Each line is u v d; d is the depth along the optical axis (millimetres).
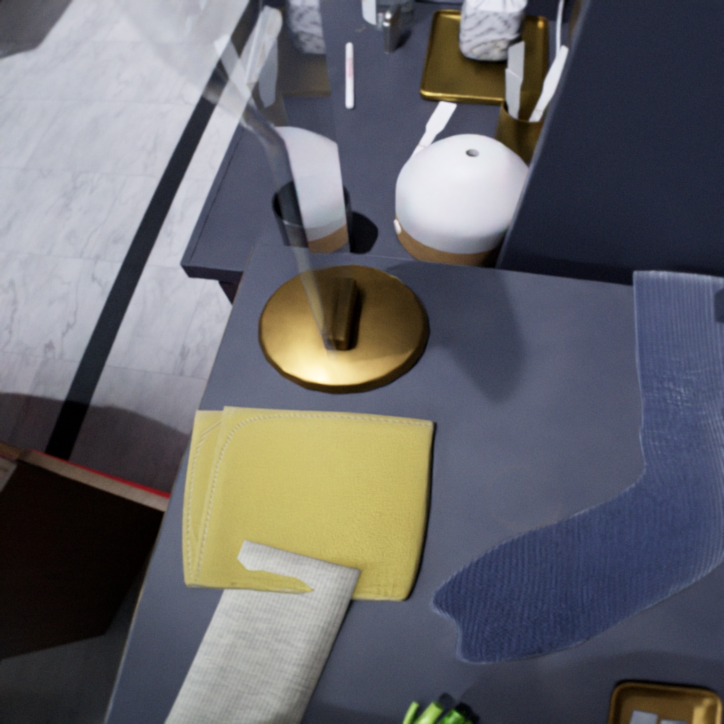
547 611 386
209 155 1698
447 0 810
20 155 1742
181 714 370
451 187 527
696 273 506
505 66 745
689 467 413
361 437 426
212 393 461
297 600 392
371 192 679
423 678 377
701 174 384
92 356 1467
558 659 378
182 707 372
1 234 1628
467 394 451
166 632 395
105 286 1543
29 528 818
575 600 388
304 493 414
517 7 665
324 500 410
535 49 757
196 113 1767
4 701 1166
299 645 385
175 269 1552
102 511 1007
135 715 375
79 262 1576
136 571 1250
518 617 386
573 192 429
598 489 420
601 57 307
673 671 370
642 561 393
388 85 745
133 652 391
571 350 461
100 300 1527
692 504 399
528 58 750
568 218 462
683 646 376
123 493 742
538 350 462
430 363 462
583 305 475
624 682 370
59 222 1632
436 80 739
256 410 444
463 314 477
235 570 401
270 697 373
